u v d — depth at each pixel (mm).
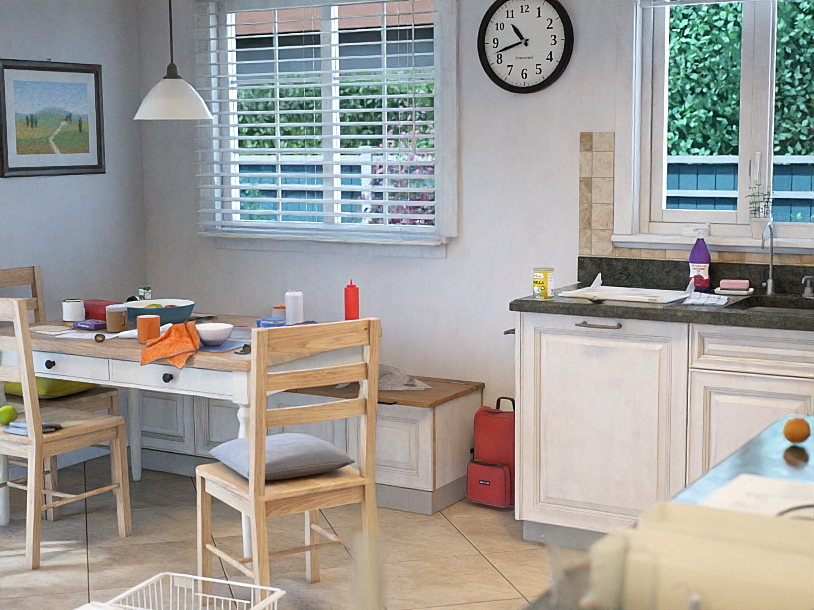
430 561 4530
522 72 5123
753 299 4622
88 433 4662
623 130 4935
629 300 4491
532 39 5084
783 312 4175
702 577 1495
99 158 5940
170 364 4462
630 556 1544
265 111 5706
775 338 4119
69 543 4767
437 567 4466
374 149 5427
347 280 5686
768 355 4144
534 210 5185
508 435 5109
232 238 5968
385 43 5310
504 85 5145
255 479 3710
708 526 1747
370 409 3870
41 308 5522
